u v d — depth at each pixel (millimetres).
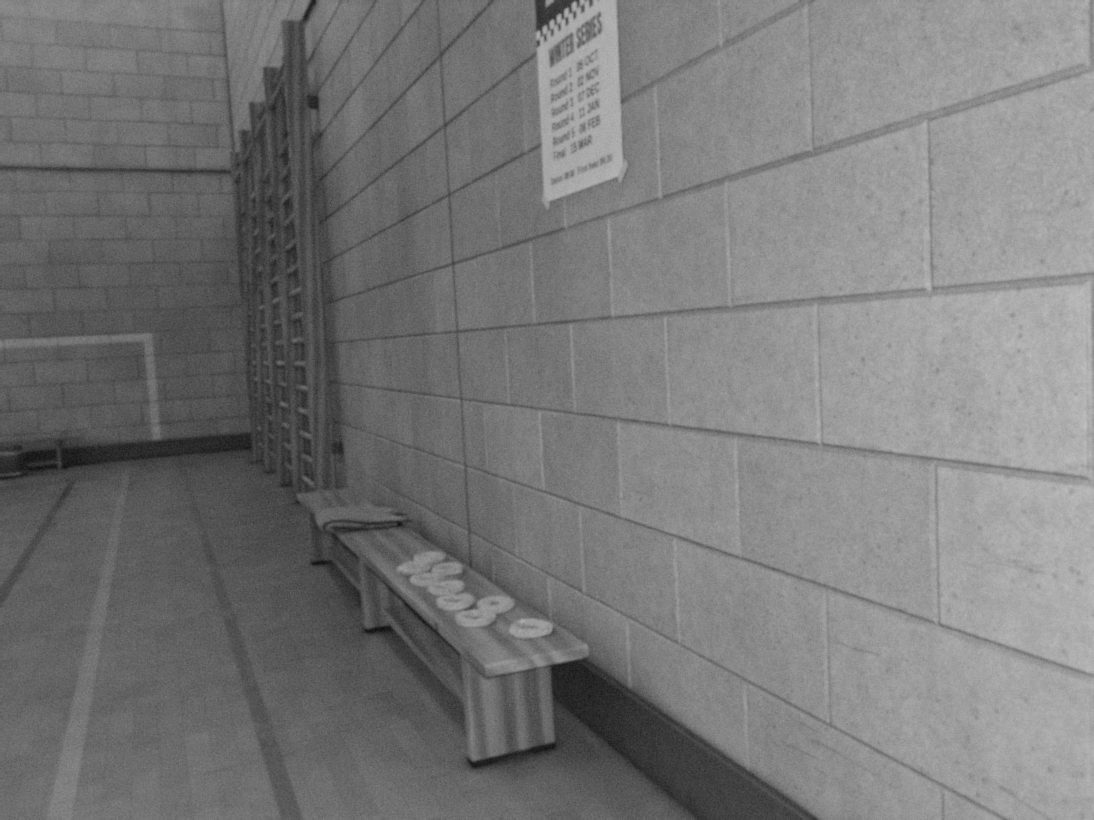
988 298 1130
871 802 1393
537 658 1954
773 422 1541
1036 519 1092
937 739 1262
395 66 3516
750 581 1638
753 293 1564
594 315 2123
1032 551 1100
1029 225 1070
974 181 1135
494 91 2590
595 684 2228
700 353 1728
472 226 2850
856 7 1293
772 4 1460
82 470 8309
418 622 2977
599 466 2161
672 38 1732
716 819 1766
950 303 1184
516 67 2434
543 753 2158
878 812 1380
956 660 1220
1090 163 996
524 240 2477
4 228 8516
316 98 4972
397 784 2044
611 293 2041
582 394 2216
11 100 8488
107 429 8935
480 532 3011
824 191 1383
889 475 1305
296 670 2808
